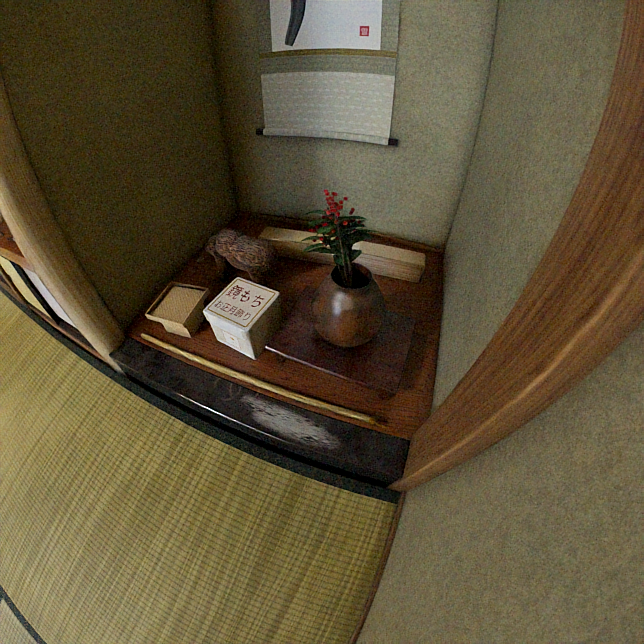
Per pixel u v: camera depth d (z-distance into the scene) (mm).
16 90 236
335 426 580
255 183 1067
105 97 444
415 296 844
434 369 669
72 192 477
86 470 565
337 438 562
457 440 300
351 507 555
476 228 567
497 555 163
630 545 53
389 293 853
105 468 579
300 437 564
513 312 246
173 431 673
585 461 121
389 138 758
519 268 312
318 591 423
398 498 562
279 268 938
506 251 367
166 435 664
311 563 468
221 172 1002
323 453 540
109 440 635
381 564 445
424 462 399
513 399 202
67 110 371
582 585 66
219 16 574
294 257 966
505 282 354
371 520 531
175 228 870
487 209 497
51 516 449
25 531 390
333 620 374
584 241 137
